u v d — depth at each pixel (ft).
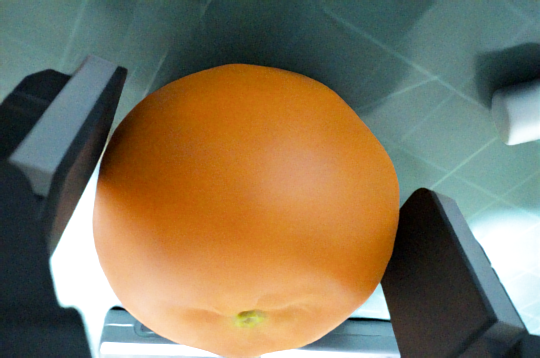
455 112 0.395
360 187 0.280
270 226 0.251
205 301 0.271
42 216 0.209
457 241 0.300
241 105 0.268
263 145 0.256
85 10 0.327
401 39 0.346
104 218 0.286
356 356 0.603
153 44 0.346
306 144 0.263
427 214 0.332
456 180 0.453
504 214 0.490
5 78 0.365
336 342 0.608
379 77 0.369
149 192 0.262
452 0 0.326
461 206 0.480
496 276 0.315
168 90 0.299
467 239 0.307
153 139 0.271
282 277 0.266
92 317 0.627
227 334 0.308
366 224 0.284
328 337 0.611
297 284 0.275
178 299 0.272
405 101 0.386
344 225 0.270
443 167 0.440
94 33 0.339
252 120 0.262
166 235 0.257
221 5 0.326
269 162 0.253
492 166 0.440
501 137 0.378
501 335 0.260
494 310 0.258
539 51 0.356
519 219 0.496
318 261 0.268
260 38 0.344
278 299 0.283
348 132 0.286
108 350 0.574
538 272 0.567
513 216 0.492
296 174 0.256
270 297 0.281
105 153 0.299
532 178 0.452
